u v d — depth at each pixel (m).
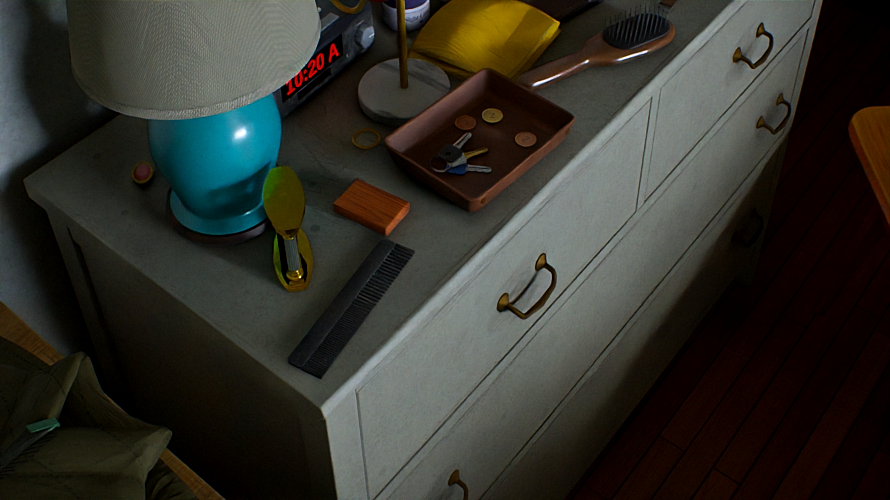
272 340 0.988
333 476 1.034
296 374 0.959
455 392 1.188
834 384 2.014
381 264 1.047
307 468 1.092
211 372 1.133
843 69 2.707
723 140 1.621
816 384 2.015
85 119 1.233
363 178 1.141
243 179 1.028
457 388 1.187
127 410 1.406
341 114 1.219
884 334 2.095
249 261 1.060
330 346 0.978
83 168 1.166
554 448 1.571
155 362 1.244
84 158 1.178
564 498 1.735
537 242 1.199
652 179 1.429
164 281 1.044
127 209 1.118
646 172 1.396
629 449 1.927
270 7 0.892
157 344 1.205
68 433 0.921
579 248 1.313
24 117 1.162
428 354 1.091
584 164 1.219
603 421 1.725
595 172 1.253
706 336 2.106
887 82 2.665
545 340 1.351
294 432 1.064
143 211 1.115
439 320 1.079
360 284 1.028
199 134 0.989
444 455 1.239
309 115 1.219
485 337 1.192
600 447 1.784
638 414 1.980
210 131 0.990
